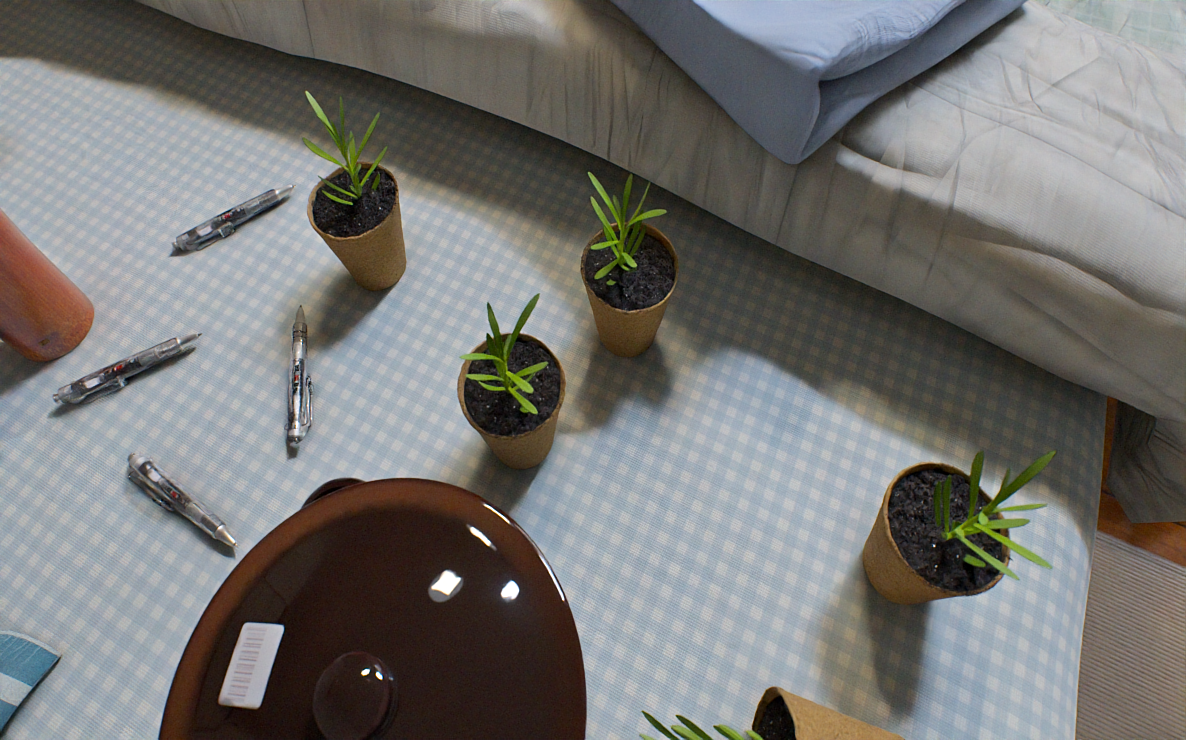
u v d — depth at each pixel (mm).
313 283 633
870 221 525
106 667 483
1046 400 558
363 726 341
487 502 438
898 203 506
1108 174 492
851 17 478
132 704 473
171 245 656
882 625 481
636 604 493
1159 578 998
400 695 367
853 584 495
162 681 479
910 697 461
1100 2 684
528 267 634
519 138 711
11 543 528
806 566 501
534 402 481
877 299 607
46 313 570
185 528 526
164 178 700
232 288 632
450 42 625
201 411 574
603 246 473
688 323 603
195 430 566
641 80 563
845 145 524
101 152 719
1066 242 476
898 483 448
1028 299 487
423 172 692
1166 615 974
